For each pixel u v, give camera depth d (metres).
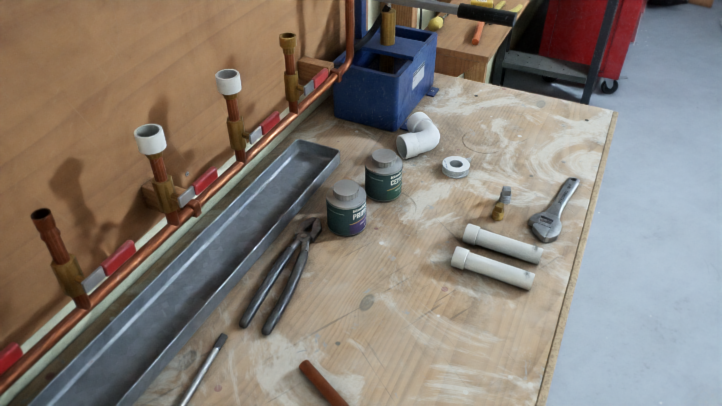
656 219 2.332
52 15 0.615
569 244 0.954
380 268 0.911
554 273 0.903
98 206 0.752
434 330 0.818
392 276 0.898
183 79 0.834
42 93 0.630
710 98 3.092
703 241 2.233
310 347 0.796
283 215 0.964
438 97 1.329
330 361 0.778
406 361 0.778
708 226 2.300
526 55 3.037
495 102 1.312
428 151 1.161
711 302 1.996
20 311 0.684
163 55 0.783
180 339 0.781
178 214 0.786
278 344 0.799
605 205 2.400
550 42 3.037
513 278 0.867
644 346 1.855
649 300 2.003
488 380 0.756
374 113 1.203
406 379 0.757
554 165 1.125
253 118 1.034
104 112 0.717
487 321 0.831
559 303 0.856
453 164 1.118
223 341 0.796
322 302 0.858
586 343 1.864
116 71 0.716
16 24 0.581
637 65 3.391
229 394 0.739
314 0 1.115
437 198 1.046
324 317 0.836
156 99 0.795
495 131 1.218
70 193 0.704
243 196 1.015
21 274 0.671
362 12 1.203
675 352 1.837
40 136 0.643
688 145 2.745
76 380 0.751
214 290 0.871
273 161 1.083
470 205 1.031
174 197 0.735
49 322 0.757
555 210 1.006
